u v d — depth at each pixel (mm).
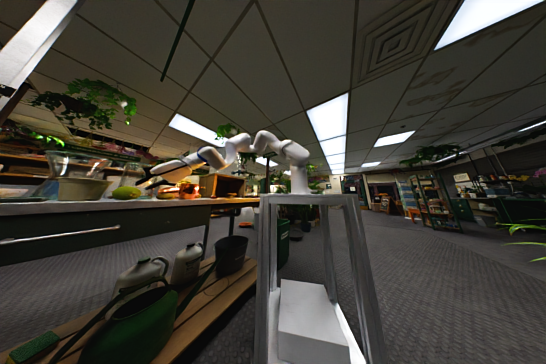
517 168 2401
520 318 590
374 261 1099
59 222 236
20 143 2304
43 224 224
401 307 642
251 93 1460
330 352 345
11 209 202
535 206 2220
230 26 884
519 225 997
